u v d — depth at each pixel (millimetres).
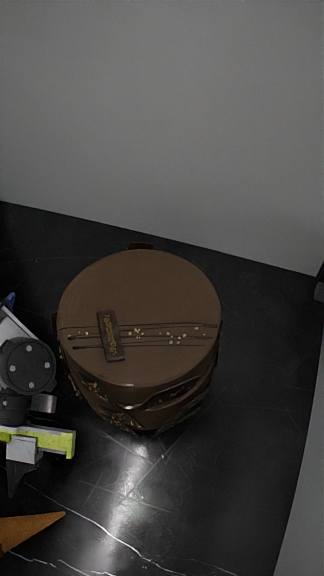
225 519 566
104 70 580
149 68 556
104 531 557
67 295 586
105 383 504
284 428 647
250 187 688
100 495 591
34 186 877
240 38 472
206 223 802
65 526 560
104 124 674
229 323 763
